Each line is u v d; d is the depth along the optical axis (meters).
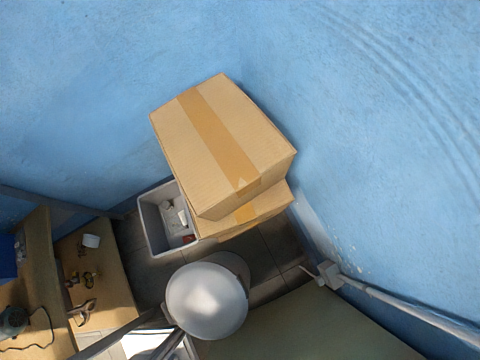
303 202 0.507
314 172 0.355
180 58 0.350
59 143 0.351
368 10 0.089
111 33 0.227
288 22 0.187
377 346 0.190
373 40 0.104
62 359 0.264
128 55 0.283
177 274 0.449
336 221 0.343
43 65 0.193
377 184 0.186
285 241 0.776
